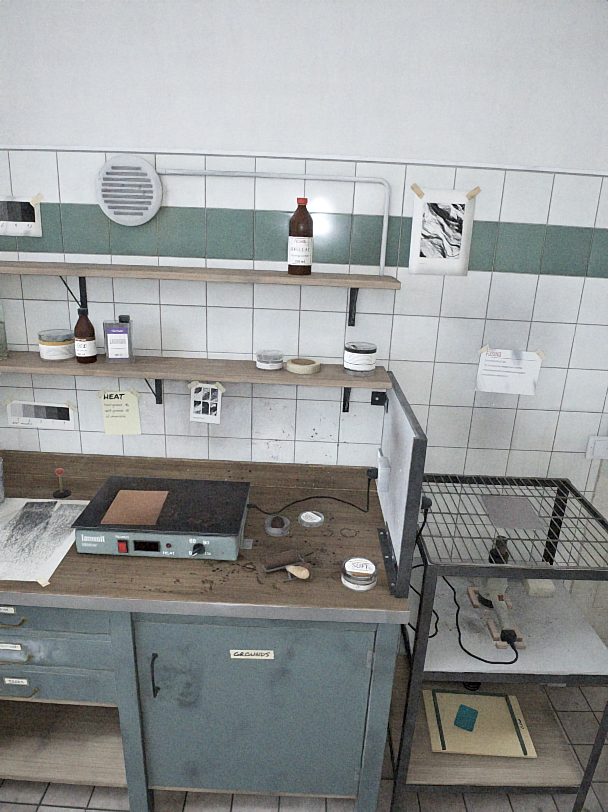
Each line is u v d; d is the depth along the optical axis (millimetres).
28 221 1733
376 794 1644
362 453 1977
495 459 1980
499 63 1588
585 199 1698
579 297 1794
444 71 1597
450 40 1571
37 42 1580
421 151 1668
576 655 1586
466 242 1742
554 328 1828
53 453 1972
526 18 1549
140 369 1703
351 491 1992
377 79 1607
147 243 1755
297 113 1638
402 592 1423
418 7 1545
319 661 1494
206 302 1815
